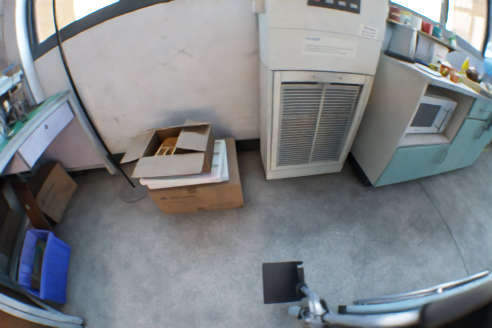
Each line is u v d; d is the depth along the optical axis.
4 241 0.398
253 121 1.262
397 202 1.054
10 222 0.541
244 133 1.328
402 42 0.636
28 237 0.549
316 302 0.401
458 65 0.927
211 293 0.706
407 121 0.718
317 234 0.938
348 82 0.765
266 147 1.037
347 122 0.968
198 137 0.832
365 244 0.869
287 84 0.756
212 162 0.918
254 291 0.721
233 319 0.612
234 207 1.064
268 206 1.080
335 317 0.260
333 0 0.476
